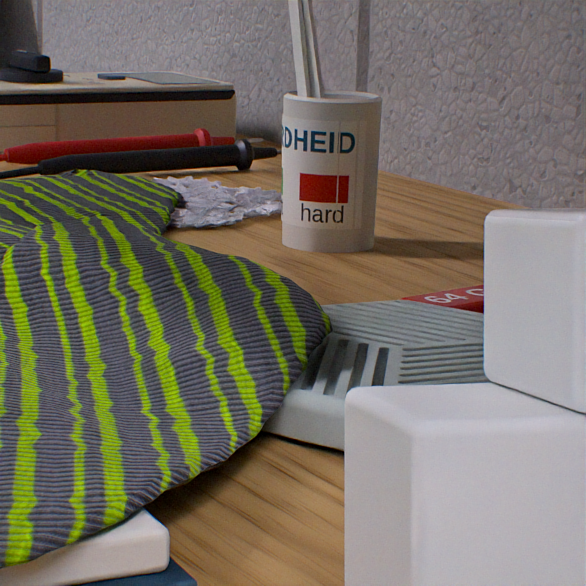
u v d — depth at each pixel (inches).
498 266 8.82
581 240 7.75
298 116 21.72
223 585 10.76
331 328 14.79
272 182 27.84
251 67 33.76
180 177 28.07
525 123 26.19
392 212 25.25
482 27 26.96
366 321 16.21
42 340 15.22
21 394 13.02
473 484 7.69
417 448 7.65
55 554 10.32
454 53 27.68
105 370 14.40
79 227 17.93
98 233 17.61
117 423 12.74
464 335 15.80
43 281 16.28
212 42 35.15
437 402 8.29
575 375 7.81
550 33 25.48
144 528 10.62
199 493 12.48
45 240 17.03
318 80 21.64
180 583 10.58
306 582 10.85
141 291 15.85
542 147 25.87
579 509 7.81
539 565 7.79
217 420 12.95
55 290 16.15
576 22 24.93
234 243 22.38
